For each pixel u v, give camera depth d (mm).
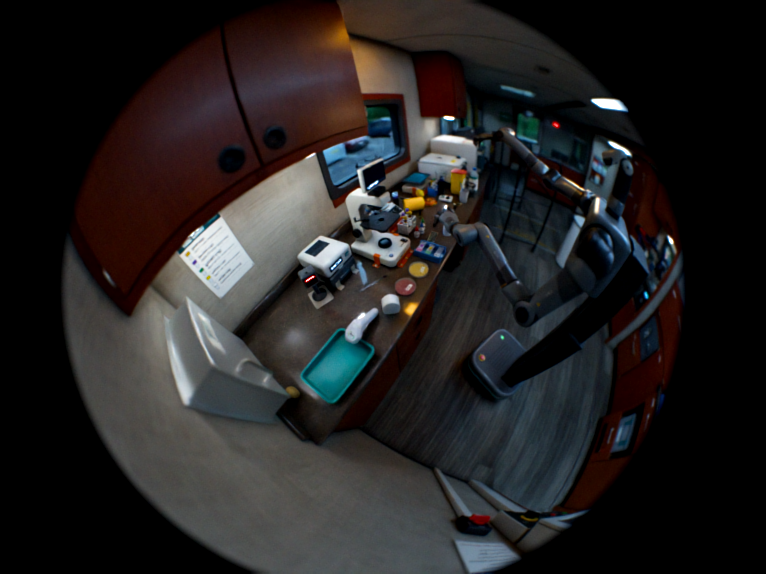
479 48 368
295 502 166
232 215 579
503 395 967
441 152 1474
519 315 492
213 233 539
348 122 451
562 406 887
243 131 252
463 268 1981
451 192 1291
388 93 843
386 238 940
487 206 2695
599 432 441
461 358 1420
